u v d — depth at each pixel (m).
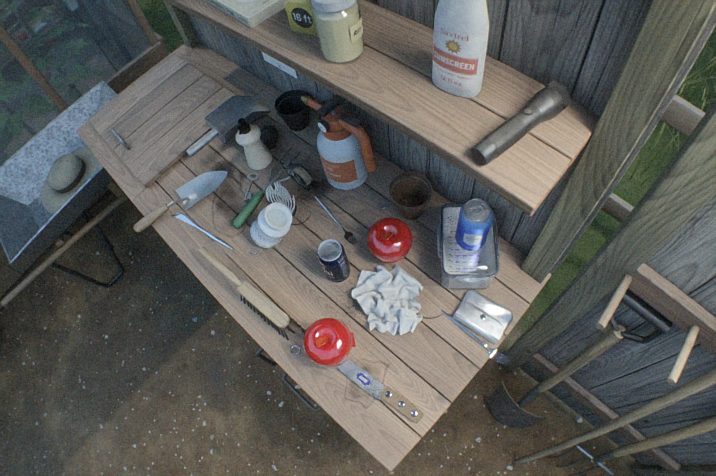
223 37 1.324
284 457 1.661
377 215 1.081
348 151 0.993
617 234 0.685
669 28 0.358
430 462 1.590
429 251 1.021
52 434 1.782
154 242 2.209
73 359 1.954
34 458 1.730
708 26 0.351
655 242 0.622
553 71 0.564
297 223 1.098
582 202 0.659
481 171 0.537
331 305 0.989
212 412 1.775
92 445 1.746
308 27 0.685
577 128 0.552
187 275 2.095
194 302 2.024
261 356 1.204
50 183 1.733
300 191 1.140
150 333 1.976
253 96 1.332
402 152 1.070
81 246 2.264
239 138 1.083
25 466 1.713
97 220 1.877
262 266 1.055
